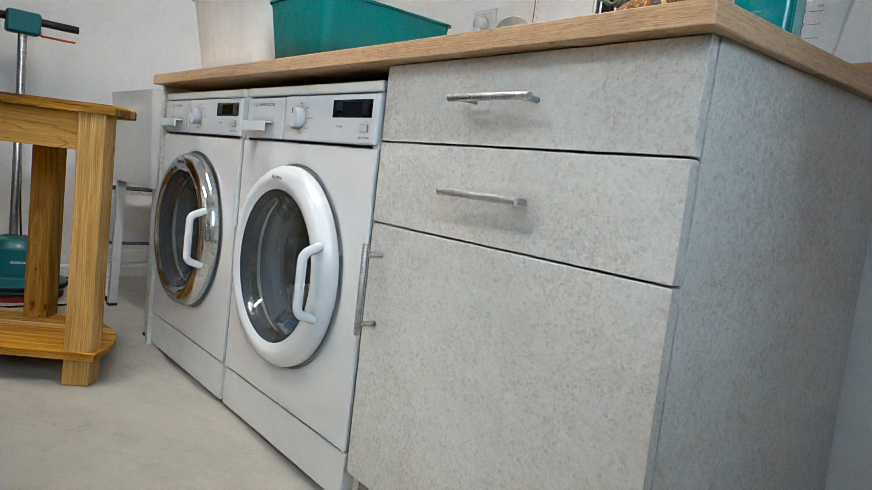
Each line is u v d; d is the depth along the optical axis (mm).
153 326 2221
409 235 1148
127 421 1621
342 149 1333
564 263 911
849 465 1162
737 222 836
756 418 958
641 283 796
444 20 2027
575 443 865
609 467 824
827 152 974
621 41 826
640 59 805
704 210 781
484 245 1033
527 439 928
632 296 804
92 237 1771
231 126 1753
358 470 1250
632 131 811
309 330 1337
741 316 882
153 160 2279
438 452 1074
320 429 1371
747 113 810
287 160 1514
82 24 3081
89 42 3109
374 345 1221
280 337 1460
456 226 1054
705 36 743
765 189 870
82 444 1477
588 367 852
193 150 1974
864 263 1151
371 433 1221
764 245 893
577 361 865
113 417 1636
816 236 996
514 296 954
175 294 1923
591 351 849
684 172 757
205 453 1496
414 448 1122
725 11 715
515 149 987
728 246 831
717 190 793
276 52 1564
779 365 981
